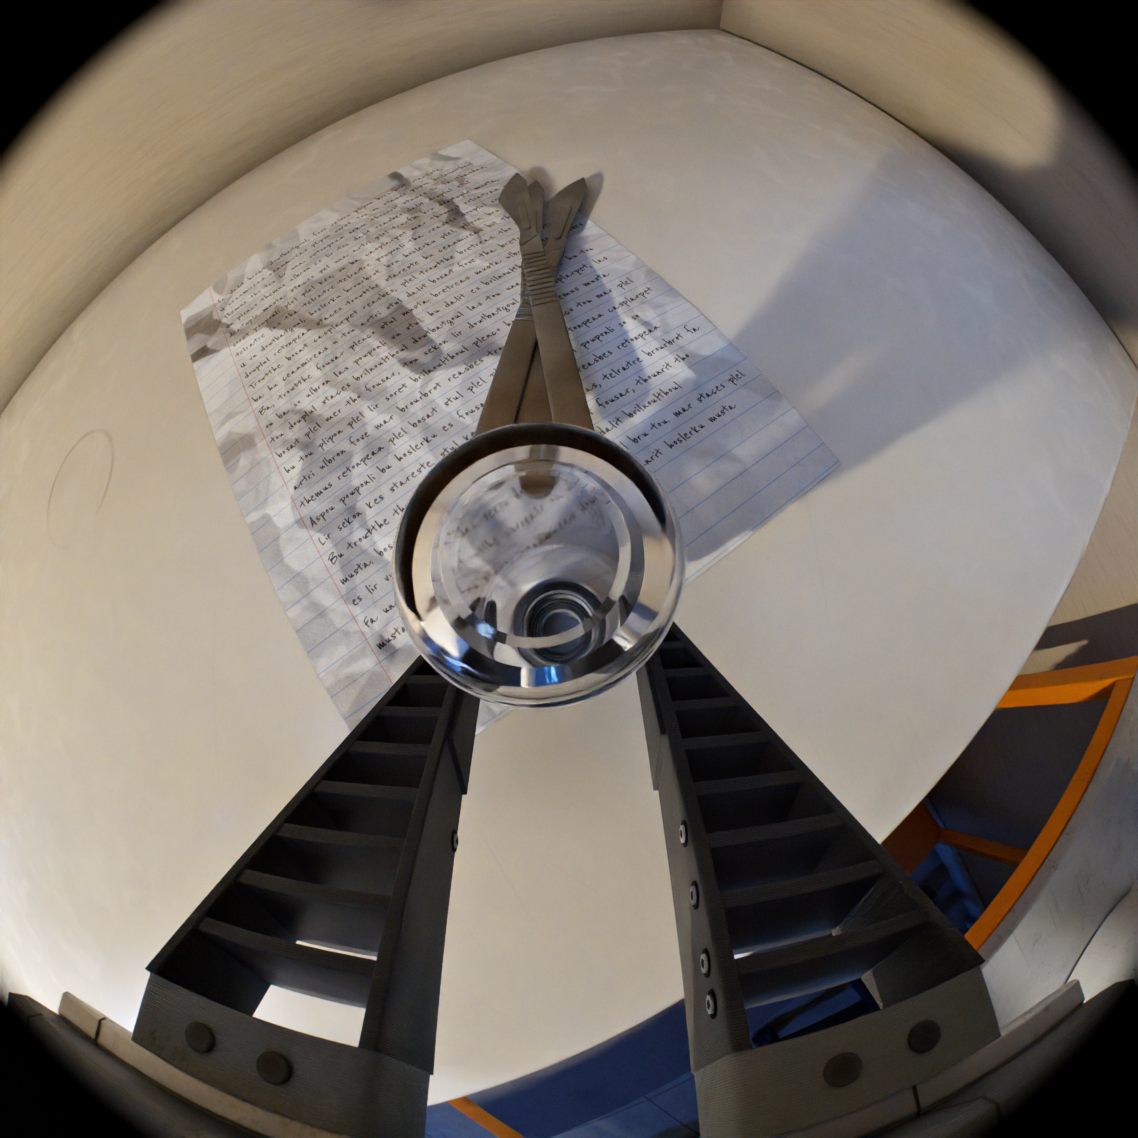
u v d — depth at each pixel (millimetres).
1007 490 146
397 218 182
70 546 155
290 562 148
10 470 170
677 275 168
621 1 213
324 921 57
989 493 146
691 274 168
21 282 141
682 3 226
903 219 181
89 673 142
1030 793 515
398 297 170
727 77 218
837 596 140
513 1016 115
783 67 229
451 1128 747
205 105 150
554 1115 529
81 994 103
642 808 130
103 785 132
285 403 161
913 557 142
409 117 209
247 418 161
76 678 141
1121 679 224
